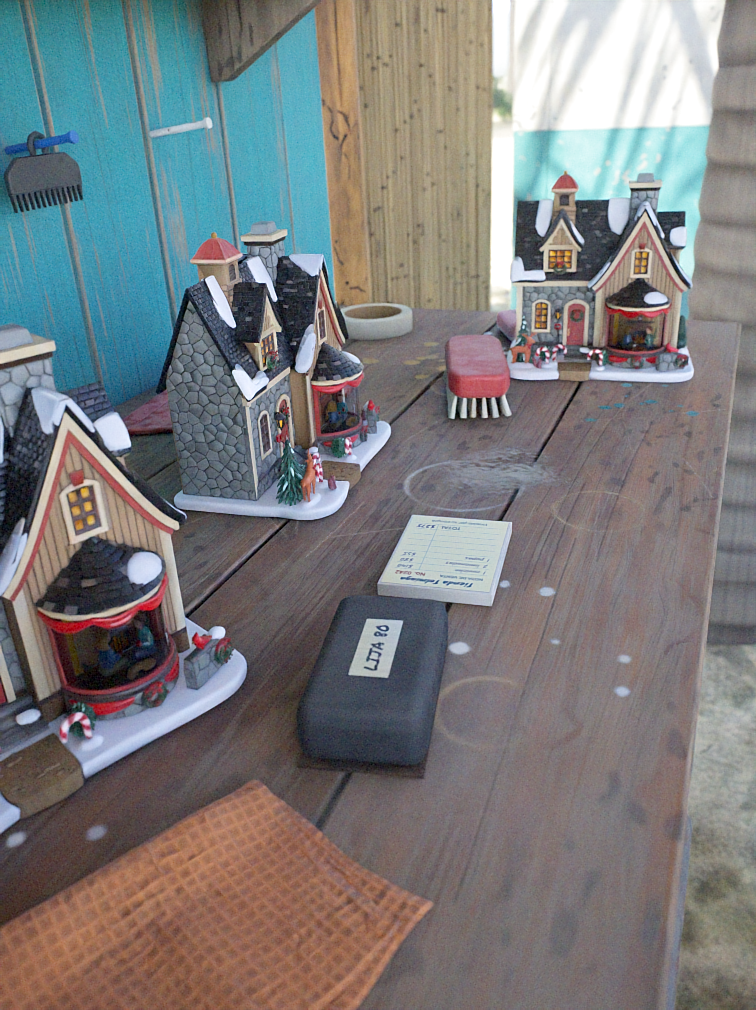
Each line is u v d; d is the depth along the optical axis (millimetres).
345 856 368
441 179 2421
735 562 1856
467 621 525
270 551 618
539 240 943
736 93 1554
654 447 754
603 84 2696
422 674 427
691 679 465
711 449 744
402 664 433
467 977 316
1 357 404
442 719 445
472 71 2550
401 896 348
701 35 2546
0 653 428
